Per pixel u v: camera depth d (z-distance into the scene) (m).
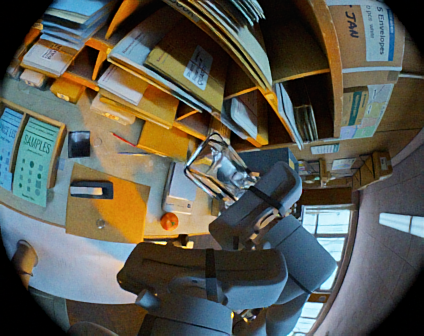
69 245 0.279
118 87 0.236
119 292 0.372
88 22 0.064
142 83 0.281
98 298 0.271
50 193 0.226
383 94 0.309
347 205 3.184
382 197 1.397
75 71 0.173
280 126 0.496
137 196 0.492
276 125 0.508
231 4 0.081
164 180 0.594
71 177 0.300
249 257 0.150
